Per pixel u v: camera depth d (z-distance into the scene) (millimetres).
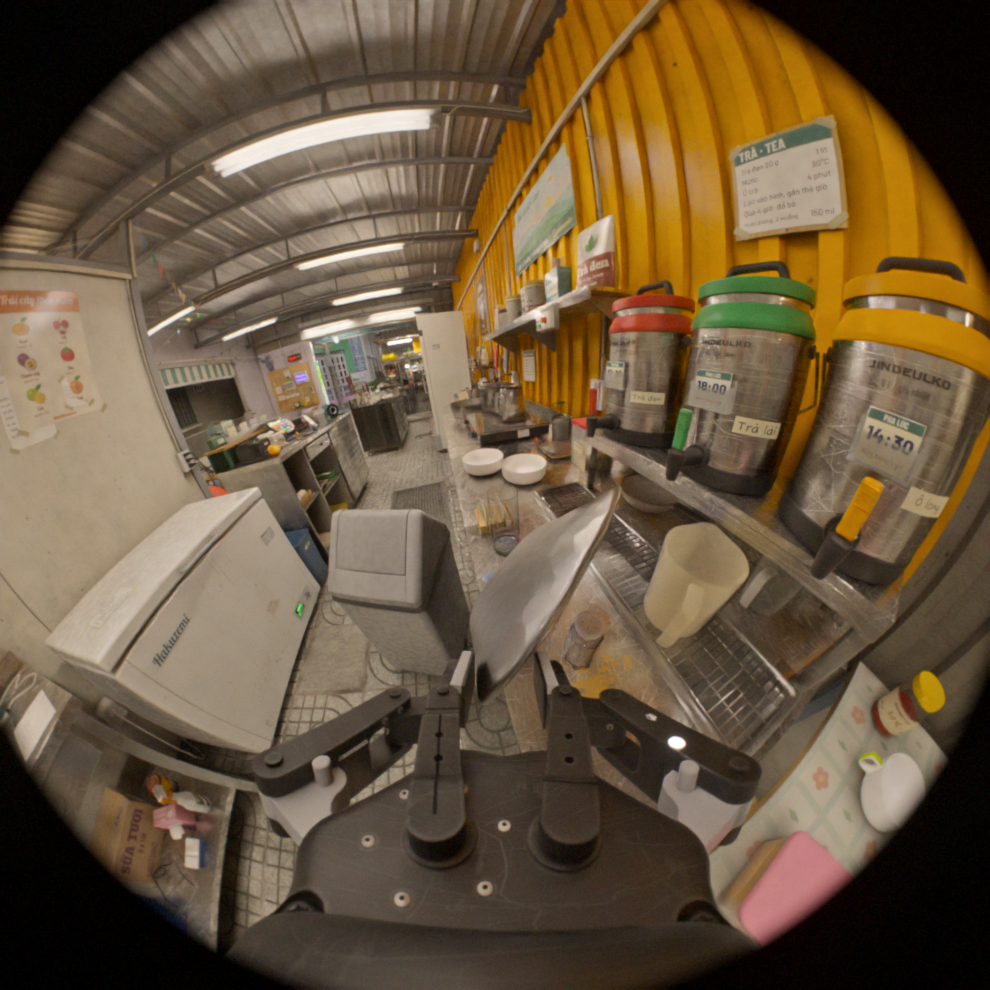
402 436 4017
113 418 504
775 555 207
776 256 219
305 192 1081
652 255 501
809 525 170
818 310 191
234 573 738
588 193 589
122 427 556
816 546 158
